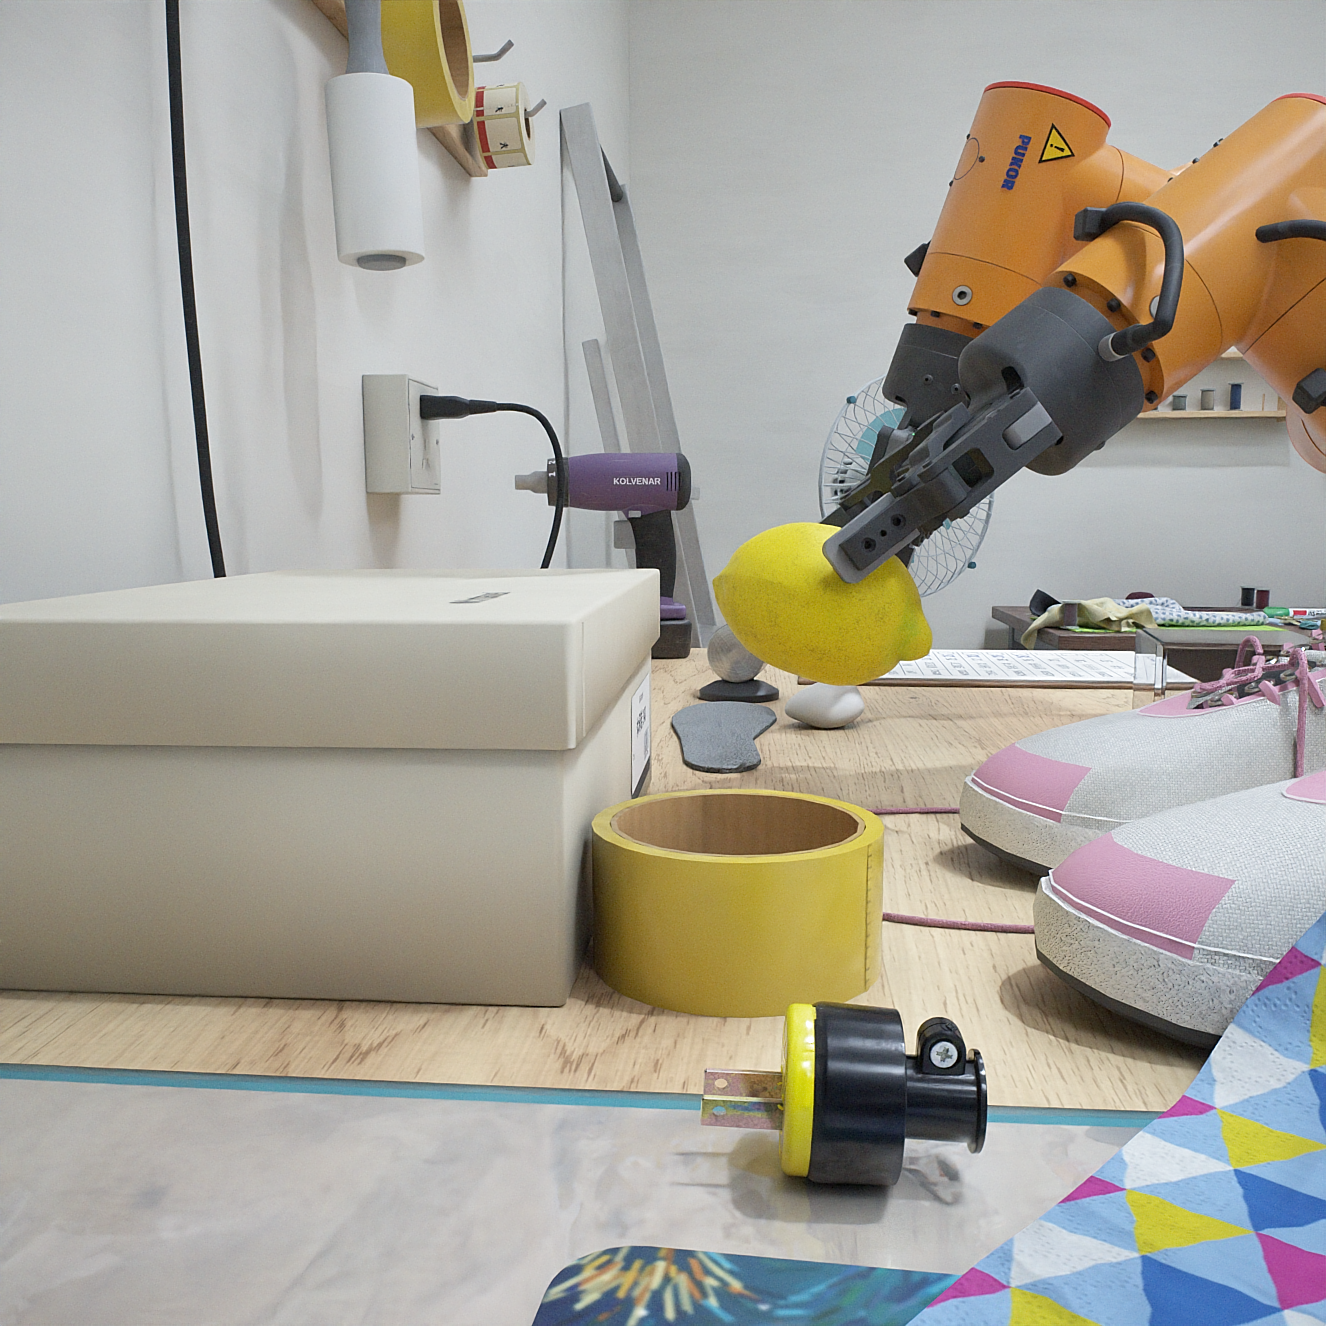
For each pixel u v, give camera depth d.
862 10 2.393
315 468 0.795
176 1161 0.264
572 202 1.785
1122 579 2.489
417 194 0.724
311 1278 0.223
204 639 0.337
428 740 0.336
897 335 2.468
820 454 2.513
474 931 0.346
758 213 2.462
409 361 0.997
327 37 0.807
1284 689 0.450
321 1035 0.330
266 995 0.354
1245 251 0.525
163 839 0.350
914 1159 0.264
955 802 0.593
